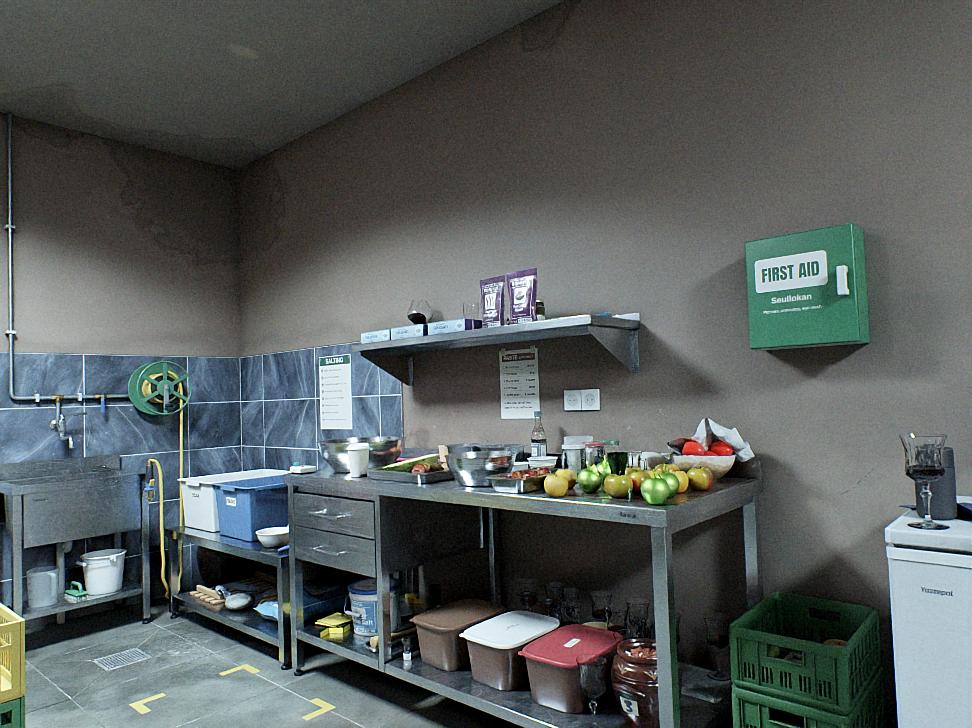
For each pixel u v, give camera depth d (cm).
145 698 269.3
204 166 449.9
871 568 202.3
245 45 306.3
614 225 263.1
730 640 185.5
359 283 372.6
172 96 353.9
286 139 416.9
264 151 435.4
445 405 326.1
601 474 217.8
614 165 263.3
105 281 400.0
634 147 257.4
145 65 321.0
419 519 268.5
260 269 444.7
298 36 300.4
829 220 210.8
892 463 198.7
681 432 243.7
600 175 267.6
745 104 228.8
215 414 445.3
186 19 284.1
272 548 311.3
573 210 276.2
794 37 218.2
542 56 287.6
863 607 198.3
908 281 196.3
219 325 451.8
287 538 315.2
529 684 223.8
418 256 339.9
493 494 209.2
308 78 339.6
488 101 308.4
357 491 255.7
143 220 418.3
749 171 227.7
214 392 445.6
